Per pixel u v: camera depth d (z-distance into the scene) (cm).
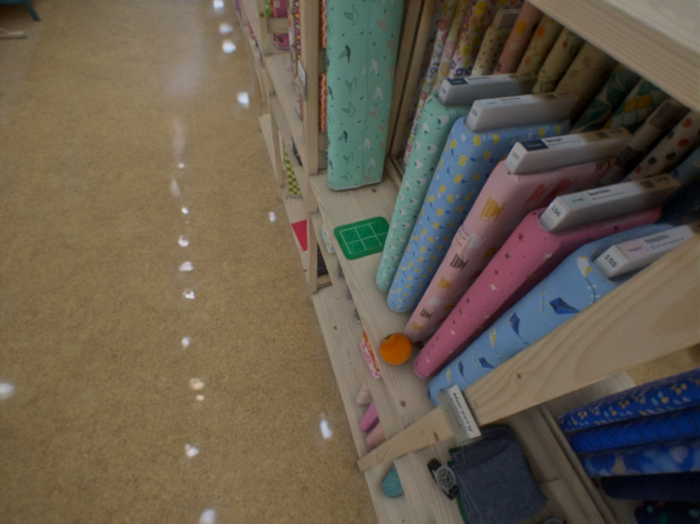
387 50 85.3
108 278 195.9
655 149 46.0
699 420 48.1
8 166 238.5
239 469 148.7
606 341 22.7
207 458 149.9
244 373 172.6
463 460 66.0
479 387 39.4
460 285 61.4
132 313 185.1
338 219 105.6
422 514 80.1
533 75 51.6
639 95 47.5
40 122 269.0
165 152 263.2
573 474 67.5
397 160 125.7
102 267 199.6
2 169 236.3
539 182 41.2
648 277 19.4
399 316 88.0
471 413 42.6
